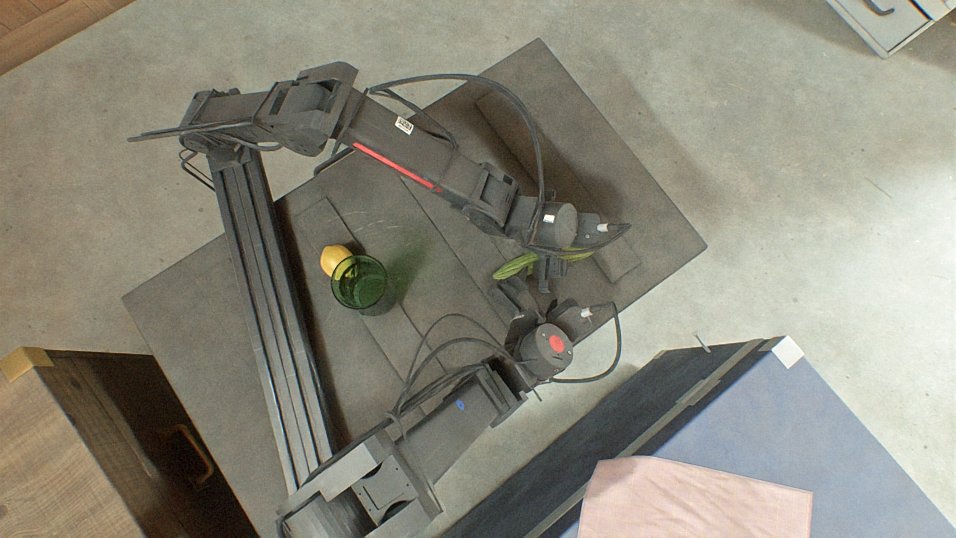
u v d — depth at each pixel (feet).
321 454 2.560
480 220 2.138
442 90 5.282
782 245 5.050
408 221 2.949
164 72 5.233
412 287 2.873
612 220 2.986
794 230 5.085
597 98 5.314
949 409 4.776
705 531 2.594
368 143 1.838
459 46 5.389
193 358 2.762
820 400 2.747
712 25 5.527
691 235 2.981
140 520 2.486
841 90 5.414
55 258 4.820
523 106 1.860
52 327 4.692
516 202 2.252
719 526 2.601
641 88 5.351
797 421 2.722
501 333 2.836
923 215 5.157
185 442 3.278
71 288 4.768
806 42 5.518
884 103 5.397
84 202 4.936
